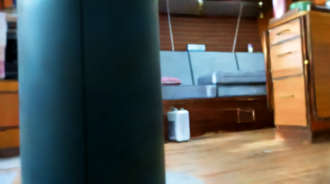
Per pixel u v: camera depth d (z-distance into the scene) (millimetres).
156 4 323
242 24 4150
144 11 291
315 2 3295
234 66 3580
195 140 2346
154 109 296
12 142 2110
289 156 1341
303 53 1730
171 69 3225
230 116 2793
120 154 257
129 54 270
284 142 1844
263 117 2983
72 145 246
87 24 253
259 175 1015
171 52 3310
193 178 378
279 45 1898
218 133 2717
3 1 2695
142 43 284
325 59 1719
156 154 293
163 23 3737
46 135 250
